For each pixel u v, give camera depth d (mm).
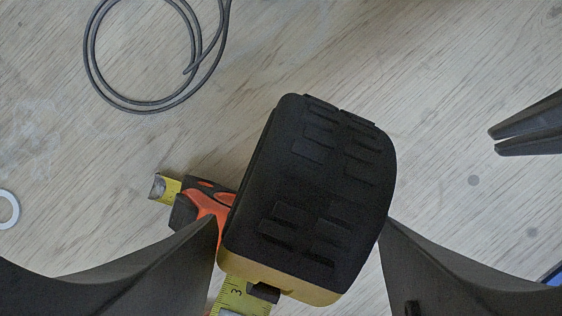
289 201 120
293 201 120
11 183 391
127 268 91
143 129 370
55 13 377
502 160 330
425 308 104
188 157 366
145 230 375
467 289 81
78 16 374
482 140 331
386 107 340
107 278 81
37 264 392
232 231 124
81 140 379
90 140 378
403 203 342
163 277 99
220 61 358
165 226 372
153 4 363
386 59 338
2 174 392
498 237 333
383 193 123
